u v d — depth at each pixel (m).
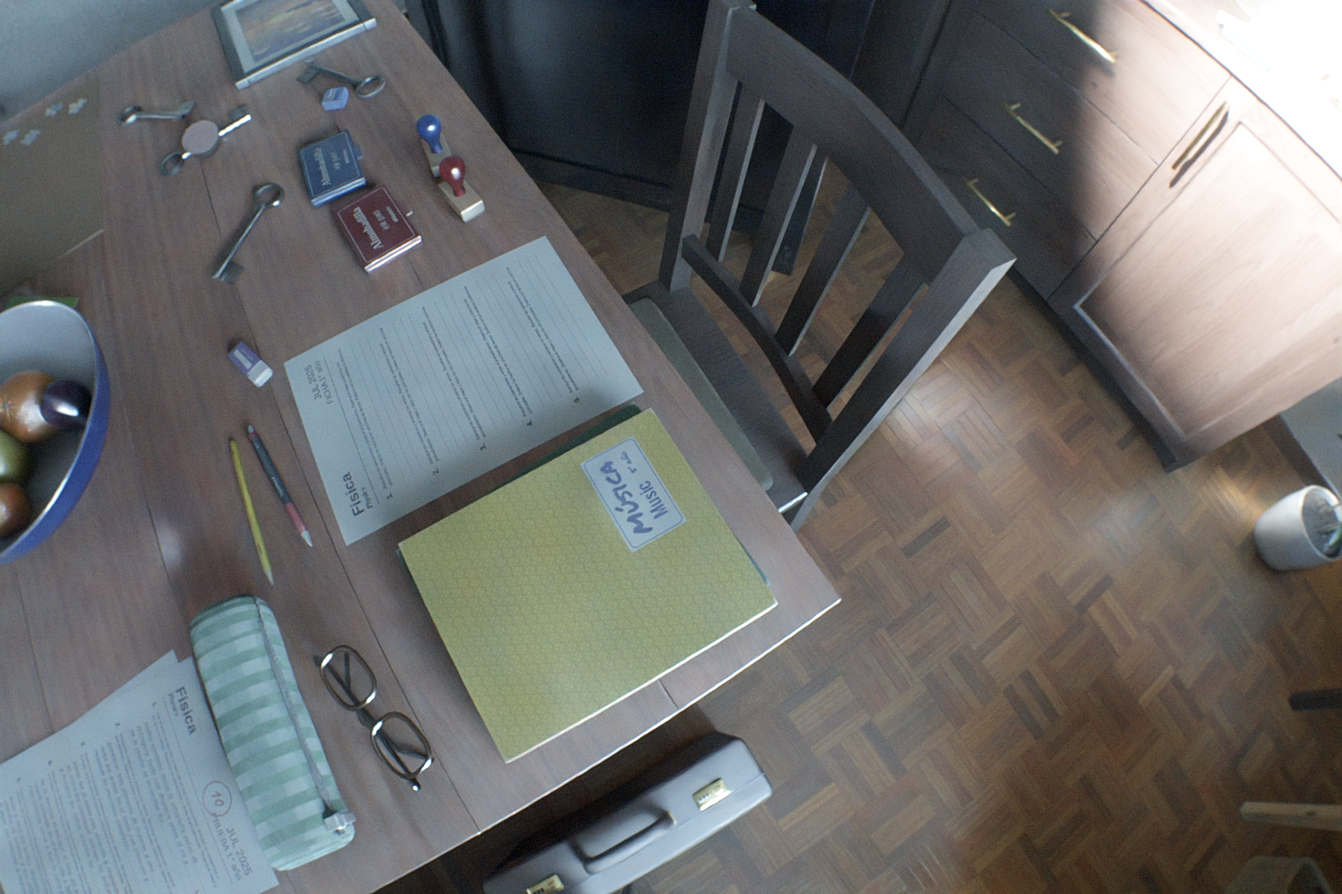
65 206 0.693
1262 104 0.802
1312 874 0.915
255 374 0.589
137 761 0.458
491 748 0.483
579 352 0.615
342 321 0.625
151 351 0.611
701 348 0.965
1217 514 1.361
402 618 0.519
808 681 1.222
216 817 0.447
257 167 0.711
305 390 0.595
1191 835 1.082
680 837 0.839
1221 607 1.273
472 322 0.626
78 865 0.418
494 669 0.473
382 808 0.461
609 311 0.633
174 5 1.573
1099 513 1.358
